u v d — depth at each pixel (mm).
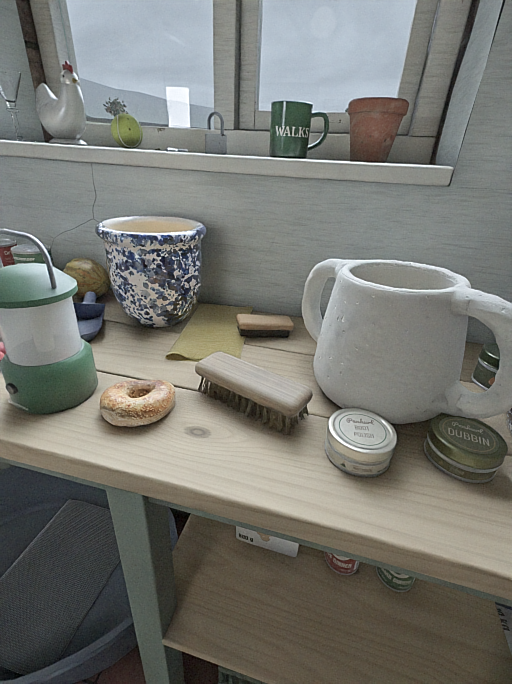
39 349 430
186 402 499
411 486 389
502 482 401
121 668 881
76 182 790
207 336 677
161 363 588
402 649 626
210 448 424
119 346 631
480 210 620
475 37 625
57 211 832
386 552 336
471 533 344
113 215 799
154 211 770
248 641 624
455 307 396
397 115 642
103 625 925
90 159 745
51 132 824
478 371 574
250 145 890
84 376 477
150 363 586
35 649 870
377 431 410
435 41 722
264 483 382
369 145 666
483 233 634
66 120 794
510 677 603
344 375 454
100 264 869
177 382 541
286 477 391
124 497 461
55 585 995
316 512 354
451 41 716
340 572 727
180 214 759
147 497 464
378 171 621
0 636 891
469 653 628
